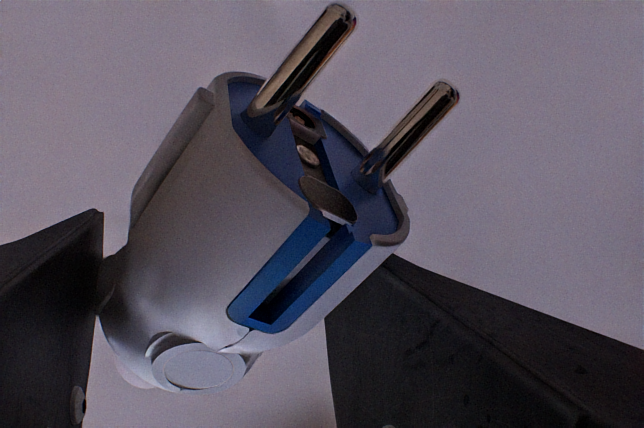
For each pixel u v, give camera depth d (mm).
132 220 74
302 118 85
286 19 144
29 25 192
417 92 132
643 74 109
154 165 69
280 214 61
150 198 73
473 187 130
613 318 118
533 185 124
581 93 116
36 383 55
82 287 77
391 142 75
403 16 131
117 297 79
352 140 89
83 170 184
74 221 78
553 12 115
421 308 62
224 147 61
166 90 164
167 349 74
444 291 65
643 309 115
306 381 156
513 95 123
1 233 214
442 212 134
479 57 125
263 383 163
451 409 53
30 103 195
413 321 63
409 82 133
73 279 71
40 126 193
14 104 200
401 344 66
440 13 127
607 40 111
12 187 206
